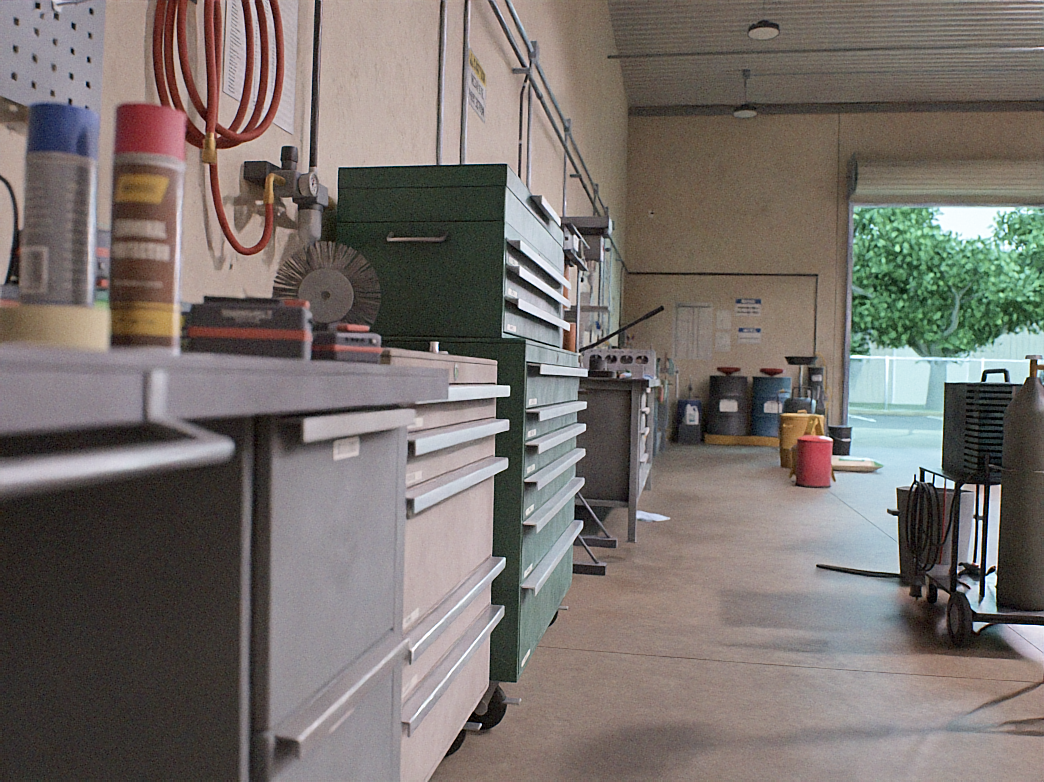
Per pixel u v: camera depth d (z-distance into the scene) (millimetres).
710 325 13173
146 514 799
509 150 4610
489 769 1930
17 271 1029
